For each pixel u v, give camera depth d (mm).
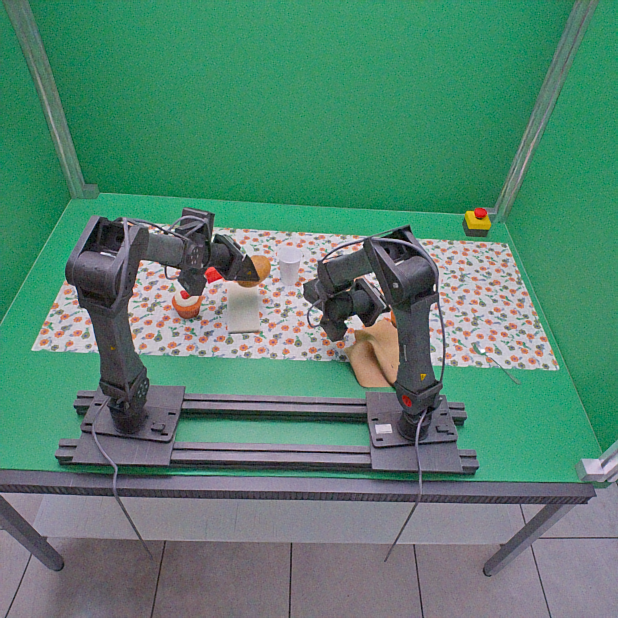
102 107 1426
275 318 1321
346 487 1024
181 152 1535
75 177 1548
